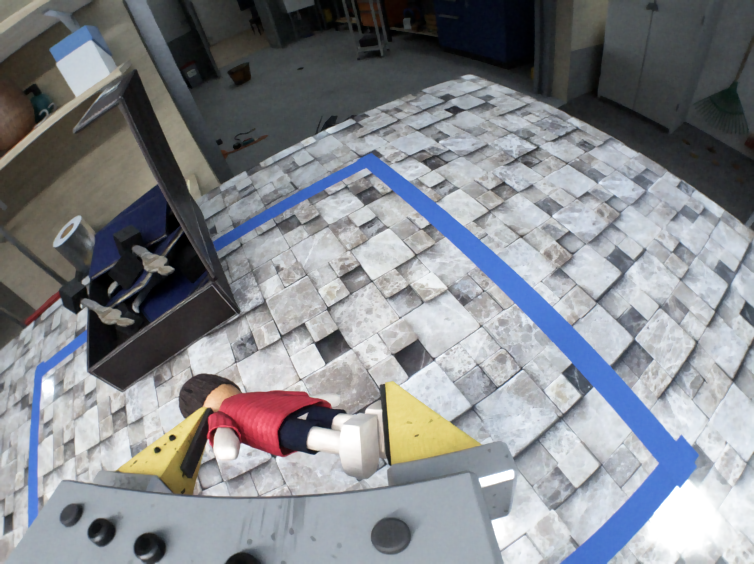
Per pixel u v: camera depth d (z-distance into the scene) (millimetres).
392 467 73
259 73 4329
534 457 288
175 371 441
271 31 5011
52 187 946
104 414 415
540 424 307
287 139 2612
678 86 1513
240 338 454
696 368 280
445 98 766
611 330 344
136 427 394
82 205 1070
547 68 2132
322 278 489
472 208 512
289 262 523
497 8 2318
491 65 2907
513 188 522
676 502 208
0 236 887
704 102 1613
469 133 646
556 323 370
